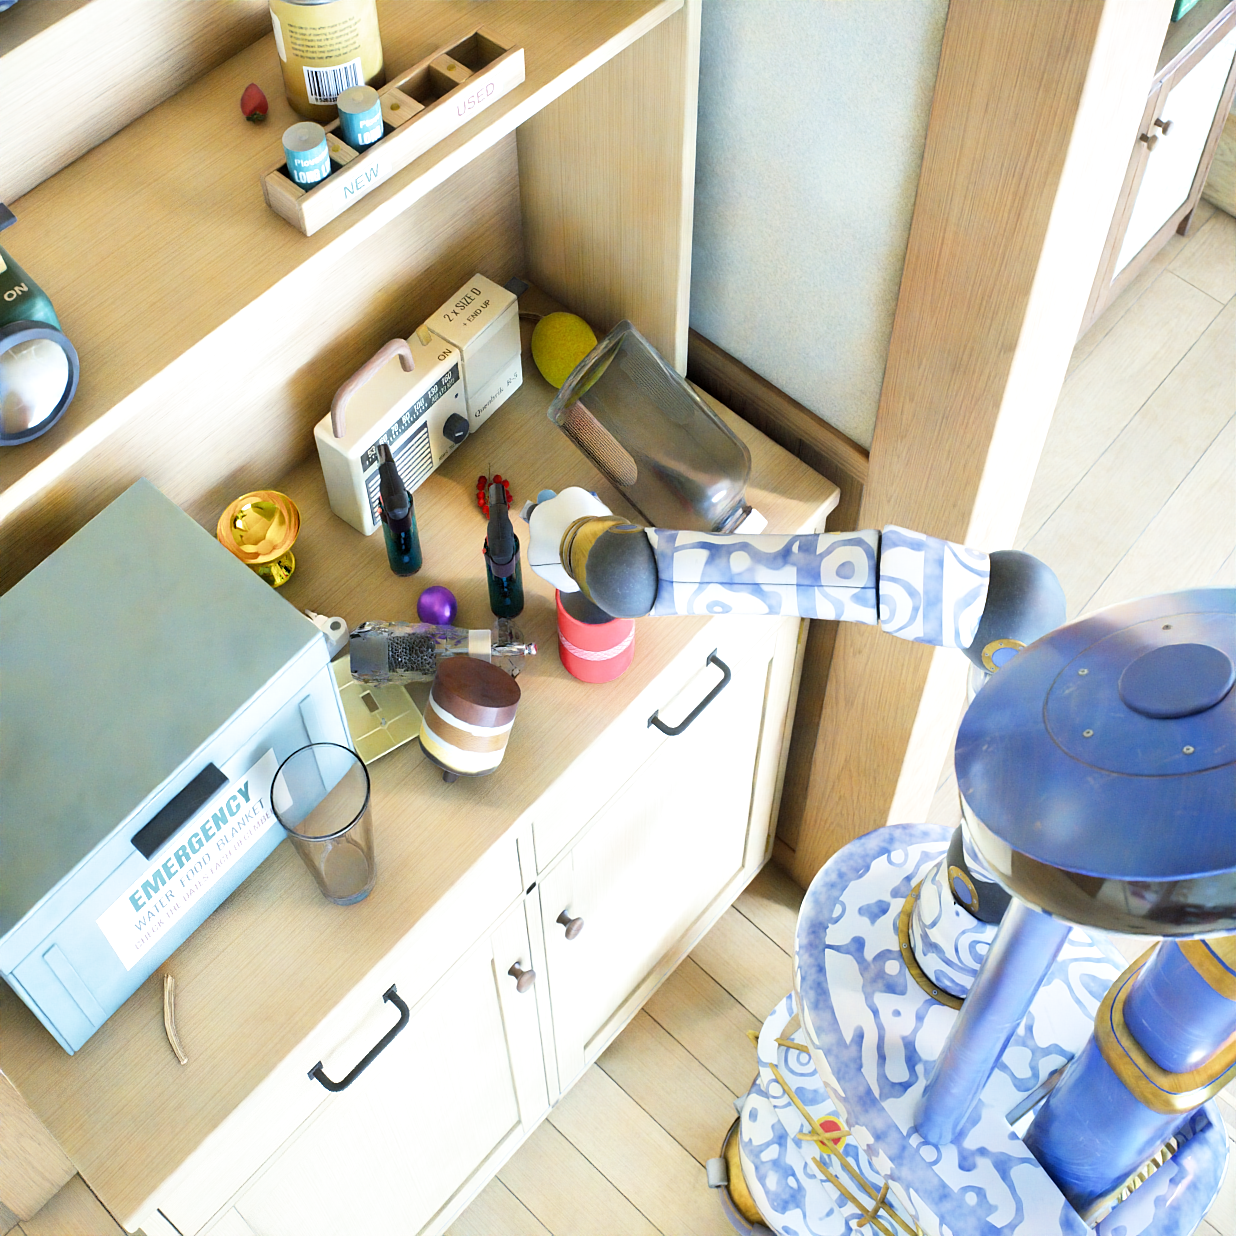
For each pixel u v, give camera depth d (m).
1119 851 0.789
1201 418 2.953
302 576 1.612
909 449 1.582
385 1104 1.639
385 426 1.557
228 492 1.625
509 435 1.717
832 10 1.317
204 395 1.514
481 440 1.713
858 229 1.460
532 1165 2.179
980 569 1.196
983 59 1.216
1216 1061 1.247
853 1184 1.904
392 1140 1.719
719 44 1.445
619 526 1.282
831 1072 1.553
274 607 1.325
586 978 1.972
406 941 1.392
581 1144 2.196
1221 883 0.761
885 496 1.660
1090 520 2.815
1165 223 3.067
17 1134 1.981
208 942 1.386
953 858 1.458
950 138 1.292
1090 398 2.982
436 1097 1.759
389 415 1.560
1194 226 3.259
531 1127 2.127
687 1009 2.308
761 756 2.032
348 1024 1.425
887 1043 1.549
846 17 1.310
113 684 1.282
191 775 1.257
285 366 1.589
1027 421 1.542
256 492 1.591
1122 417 2.955
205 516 1.615
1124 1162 1.380
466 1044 1.742
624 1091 2.244
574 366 1.703
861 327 1.542
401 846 1.439
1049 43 1.160
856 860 1.668
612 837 1.755
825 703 2.018
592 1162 2.182
